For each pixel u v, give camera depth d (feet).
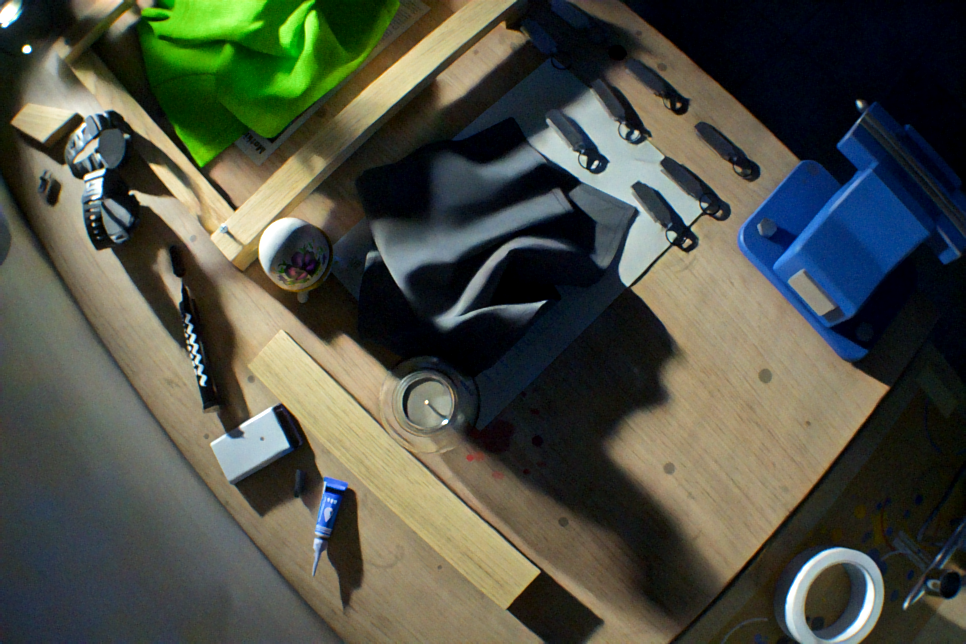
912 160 1.712
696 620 2.026
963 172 5.301
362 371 2.023
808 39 5.554
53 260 2.106
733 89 5.438
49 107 2.167
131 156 2.132
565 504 1.942
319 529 1.891
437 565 1.910
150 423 1.947
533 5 2.269
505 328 1.935
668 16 5.585
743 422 1.982
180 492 1.759
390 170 2.130
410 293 1.975
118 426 1.708
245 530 1.931
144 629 1.089
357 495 1.951
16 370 1.368
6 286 1.622
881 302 2.002
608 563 1.906
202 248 2.104
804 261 1.851
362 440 1.924
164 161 2.105
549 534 1.925
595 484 1.952
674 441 1.974
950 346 4.986
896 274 2.021
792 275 1.946
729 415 1.987
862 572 1.912
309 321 2.053
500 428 1.985
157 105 2.214
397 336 1.910
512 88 2.198
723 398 1.997
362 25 2.203
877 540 2.052
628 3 5.611
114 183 2.078
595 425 1.986
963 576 1.991
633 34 2.244
